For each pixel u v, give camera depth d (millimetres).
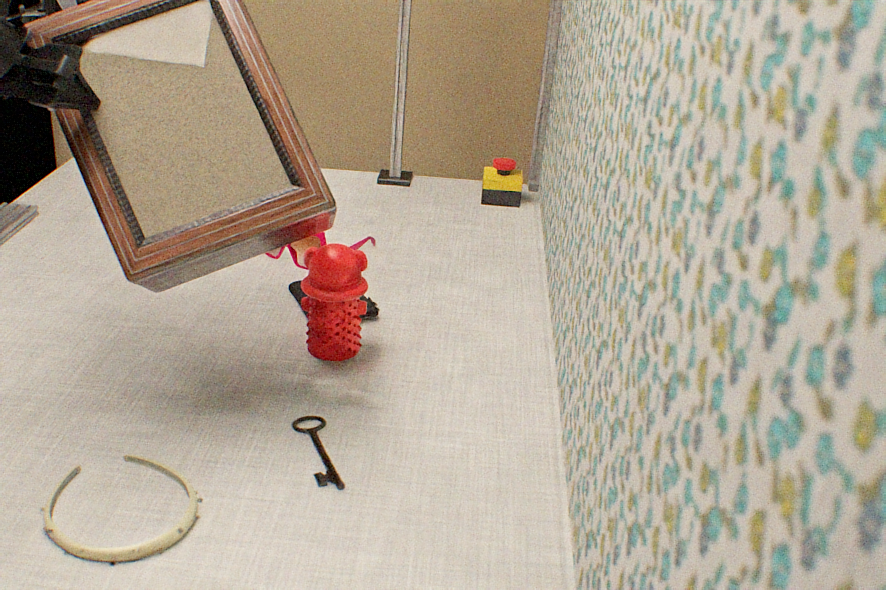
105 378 1023
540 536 837
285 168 828
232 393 1016
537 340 1179
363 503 863
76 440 913
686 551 441
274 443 938
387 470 912
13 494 828
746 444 370
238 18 825
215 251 814
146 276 802
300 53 2173
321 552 797
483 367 1108
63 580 736
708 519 411
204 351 1094
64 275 1250
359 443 950
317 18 2129
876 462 251
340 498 867
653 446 541
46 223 1411
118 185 802
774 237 361
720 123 458
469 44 2148
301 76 2202
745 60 420
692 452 452
